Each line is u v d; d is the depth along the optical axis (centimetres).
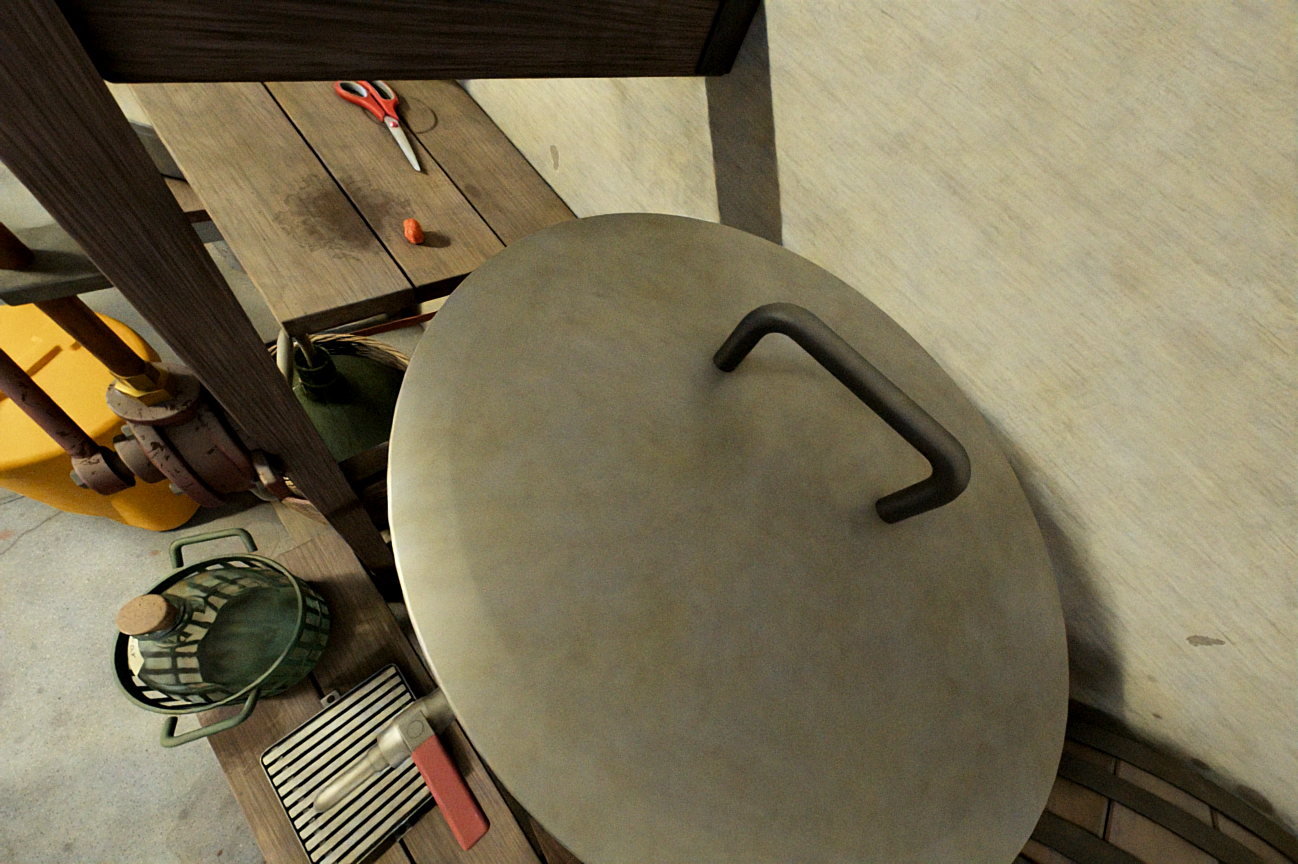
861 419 21.7
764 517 17.1
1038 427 36.8
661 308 21.5
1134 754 35.6
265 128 55.1
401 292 50.4
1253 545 30.8
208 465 36.4
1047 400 35.6
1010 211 32.1
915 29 31.5
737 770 13.5
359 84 63.1
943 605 18.5
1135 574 36.6
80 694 88.5
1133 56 25.4
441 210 58.2
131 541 102.0
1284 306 25.5
